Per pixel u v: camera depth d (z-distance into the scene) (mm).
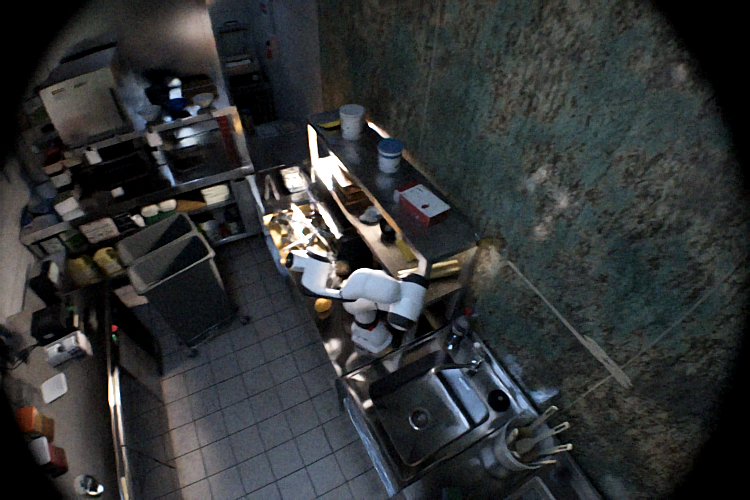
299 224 2273
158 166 2629
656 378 892
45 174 2483
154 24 2215
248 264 3173
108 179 2518
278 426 2239
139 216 2565
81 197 2373
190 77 2602
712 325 706
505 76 1041
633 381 970
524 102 1015
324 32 2122
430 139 1526
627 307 925
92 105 1916
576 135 899
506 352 1549
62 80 1740
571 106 880
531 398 1482
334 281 1987
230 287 2992
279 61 3282
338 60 2086
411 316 1193
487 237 1364
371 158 1723
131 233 2571
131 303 2840
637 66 685
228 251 3275
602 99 794
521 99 1021
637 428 995
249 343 2640
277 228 2242
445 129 1408
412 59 1432
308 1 2171
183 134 2895
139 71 2381
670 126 670
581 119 868
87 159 2604
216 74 2685
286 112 3701
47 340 1615
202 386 2395
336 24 1936
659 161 722
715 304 688
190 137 2922
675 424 858
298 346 2636
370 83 1833
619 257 903
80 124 1948
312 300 1895
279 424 2248
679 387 827
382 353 1695
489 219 1356
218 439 2161
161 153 2586
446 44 1218
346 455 2134
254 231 3149
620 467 1099
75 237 2399
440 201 1406
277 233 2211
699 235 687
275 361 2549
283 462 2090
